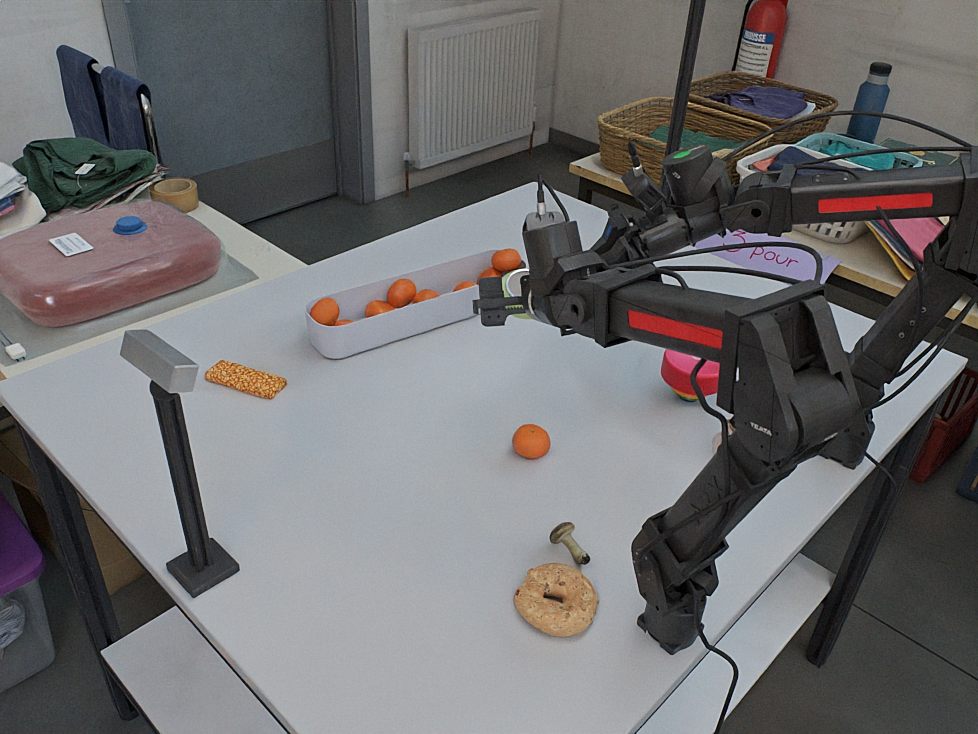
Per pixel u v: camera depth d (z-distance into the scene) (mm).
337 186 3810
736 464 723
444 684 862
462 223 1768
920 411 1298
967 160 963
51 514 1353
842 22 3287
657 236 1070
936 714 1784
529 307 981
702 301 734
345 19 3344
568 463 1155
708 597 974
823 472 1166
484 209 1832
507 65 3928
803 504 1111
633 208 3883
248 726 1435
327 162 3716
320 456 1141
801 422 651
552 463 1154
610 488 1118
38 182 1888
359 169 3666
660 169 2144
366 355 1347
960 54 3048
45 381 1248
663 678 881
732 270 765
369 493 1087
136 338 802
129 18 2845
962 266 970
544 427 1218
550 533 1015
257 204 3540
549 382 1311
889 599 2038
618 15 3968
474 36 3696
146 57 2942
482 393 1278
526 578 956
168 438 842
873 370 1088
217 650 947
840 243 1961
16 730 1653
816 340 703
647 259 919
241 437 1166
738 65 3474
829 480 1153
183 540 1005
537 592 937
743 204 1028
